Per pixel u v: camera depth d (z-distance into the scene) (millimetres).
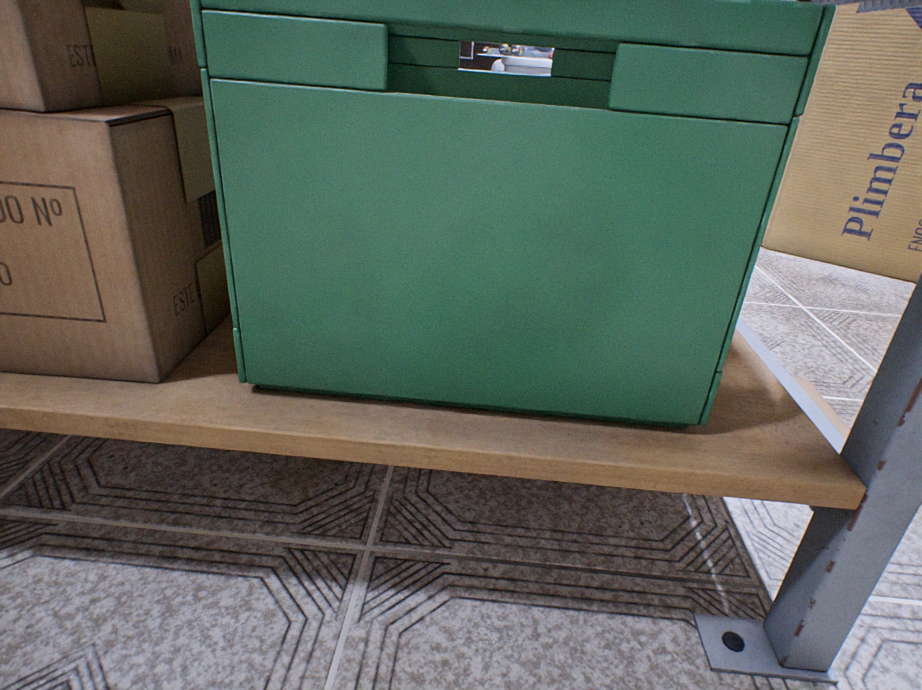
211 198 428
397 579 457
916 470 325
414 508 528
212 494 525
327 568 461
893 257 1239
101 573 442
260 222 319
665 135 286
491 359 349
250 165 305
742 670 404
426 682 384
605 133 288
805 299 1097
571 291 326
